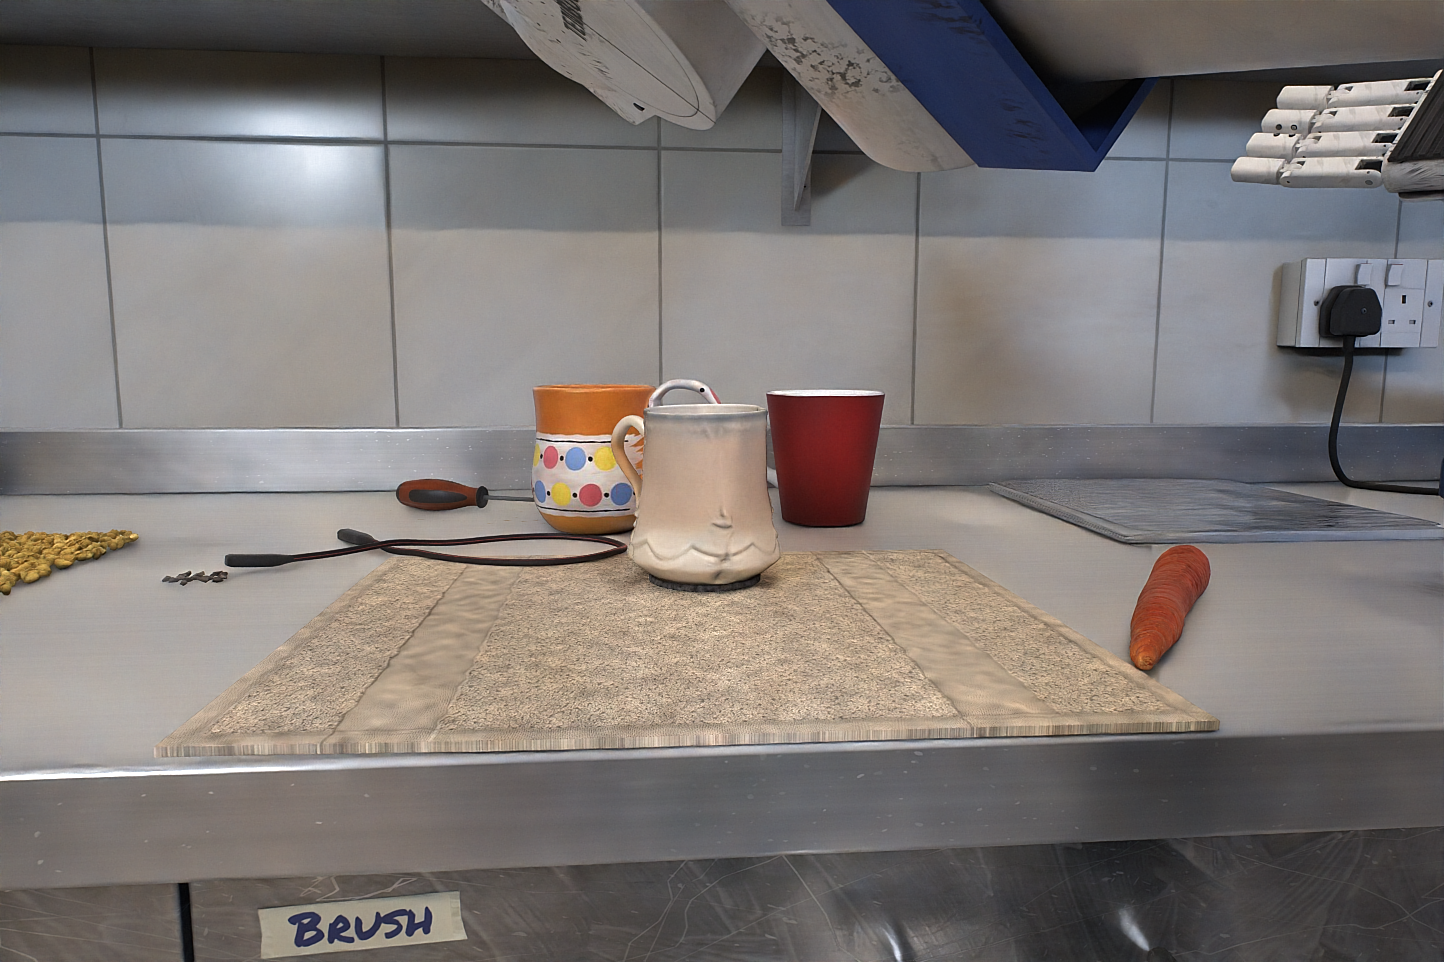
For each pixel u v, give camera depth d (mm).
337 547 630
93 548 596
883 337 928
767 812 315
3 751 307
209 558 595
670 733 313
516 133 873
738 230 903
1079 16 107
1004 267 930
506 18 349
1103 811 326
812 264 913
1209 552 623
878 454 920
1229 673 386
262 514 758
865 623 443
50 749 308
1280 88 932
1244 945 374
